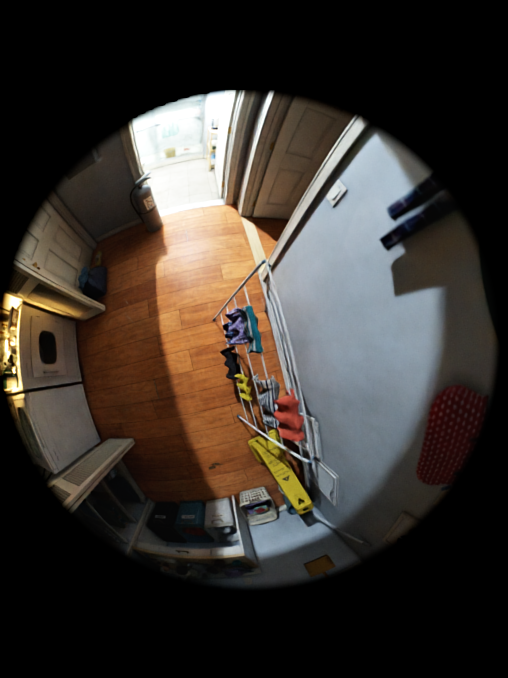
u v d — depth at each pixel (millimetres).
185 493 1270
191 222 1568
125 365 1325
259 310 1605
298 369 1289
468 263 98
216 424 1435
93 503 500
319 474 1112
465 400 116
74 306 915
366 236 419
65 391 852
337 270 634
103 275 1265
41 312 620
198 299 1512
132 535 450
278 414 711
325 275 724
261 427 1504
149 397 1345
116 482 943
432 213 126
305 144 636
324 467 1022
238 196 1559
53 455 369
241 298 1585
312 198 561
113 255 1366
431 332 281
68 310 896
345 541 535
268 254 1685
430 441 187
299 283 980
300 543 732
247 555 526
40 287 427
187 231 1551
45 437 377
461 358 175
